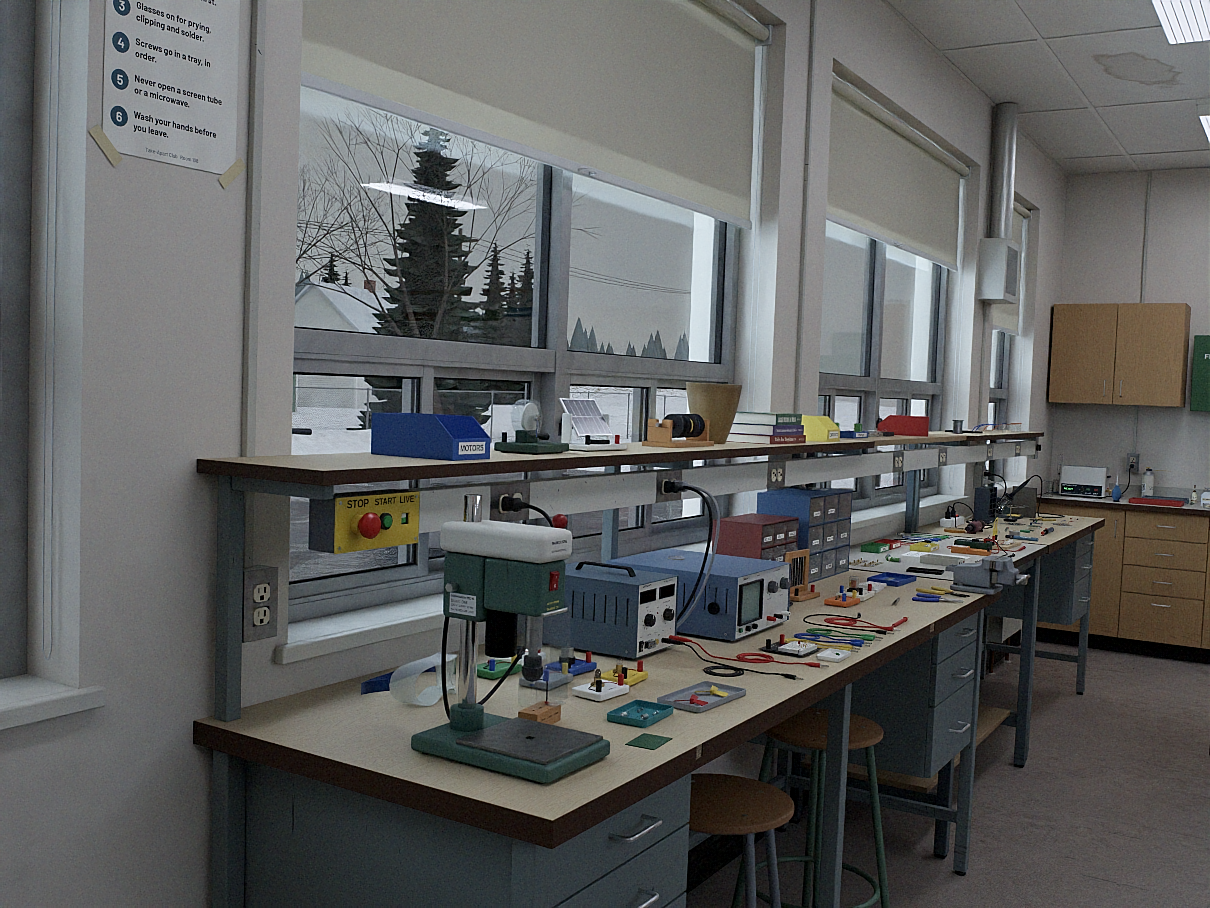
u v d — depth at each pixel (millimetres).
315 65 2095
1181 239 7117
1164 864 3675
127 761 1745
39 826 1626
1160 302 7191
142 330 1723
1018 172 6328
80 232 1636
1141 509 6714
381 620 2234
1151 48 4756
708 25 3376
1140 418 7272
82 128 1628
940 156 5265
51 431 1667
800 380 3843
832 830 2529
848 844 3770
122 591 1721
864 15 4190
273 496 1961
